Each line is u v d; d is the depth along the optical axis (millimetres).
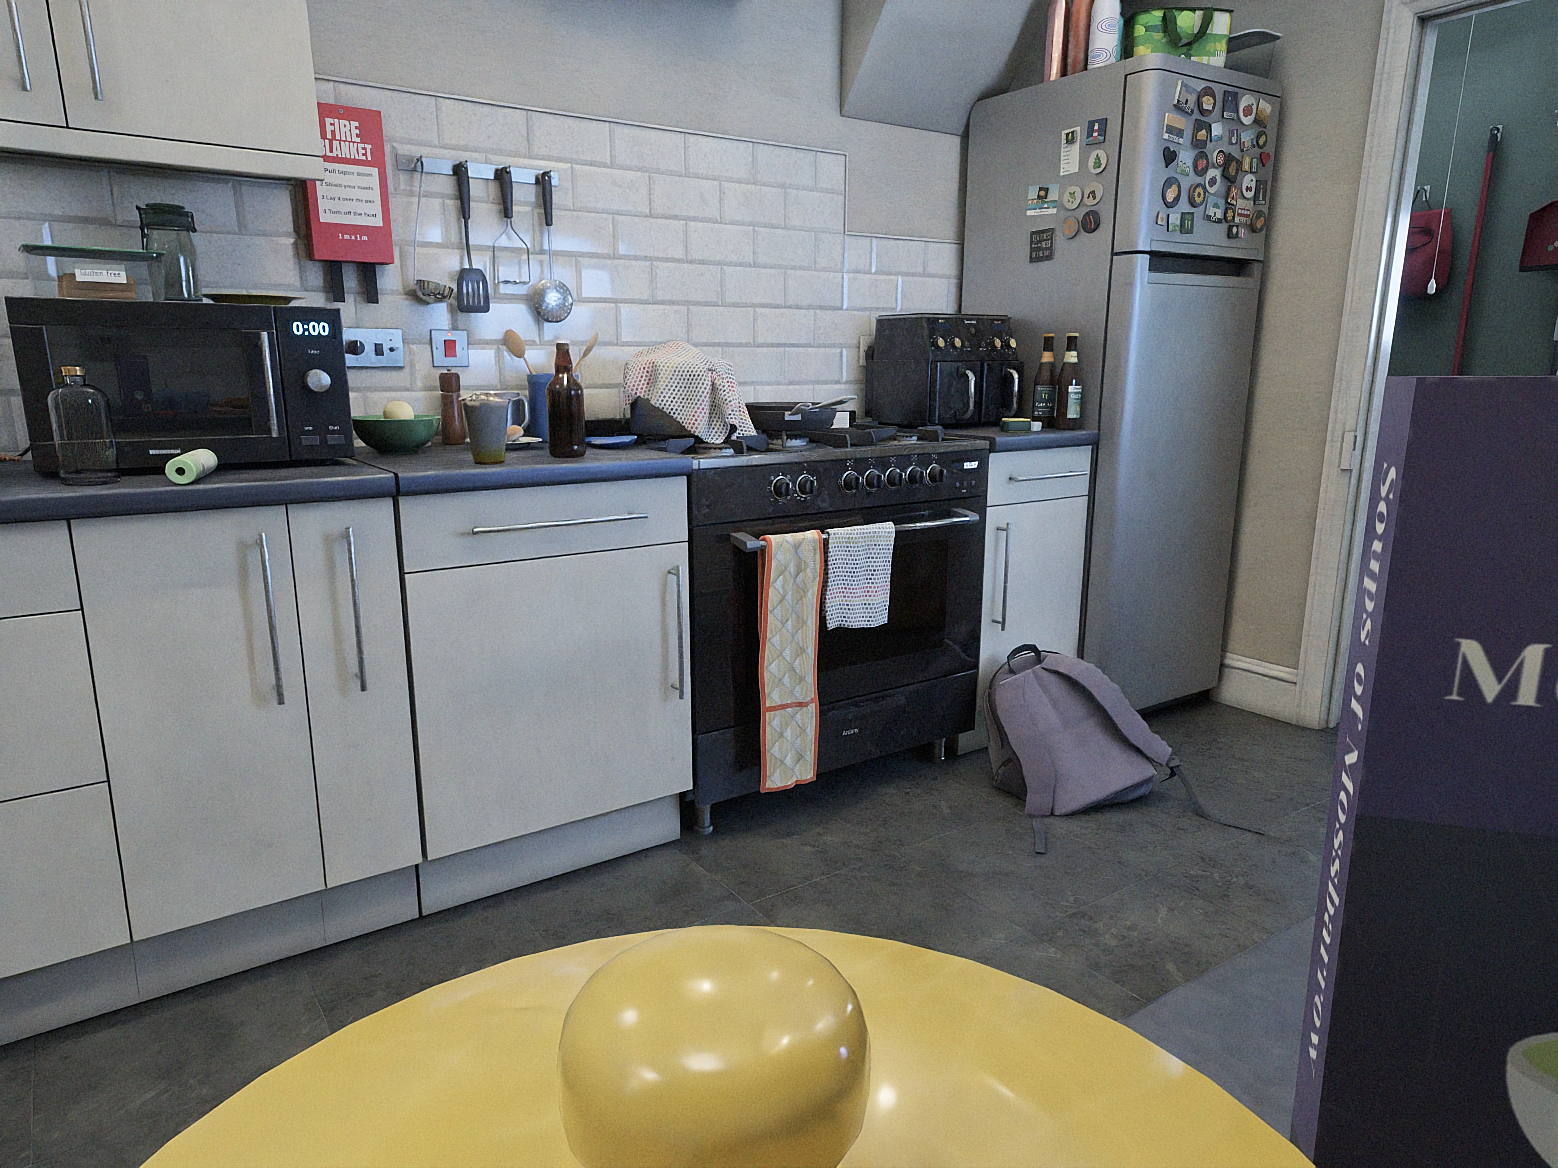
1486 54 3391
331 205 2187
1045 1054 123
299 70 1883
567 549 2050
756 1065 76
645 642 2193
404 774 1947
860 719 2586
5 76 1661
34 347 1653
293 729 1818
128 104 1753
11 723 1586
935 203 3190
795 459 2320
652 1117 74
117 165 2012
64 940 1681
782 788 2375
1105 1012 1791
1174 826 2496
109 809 1681
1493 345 3467
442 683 1955
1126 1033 132
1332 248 2940
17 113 1676
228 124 1837
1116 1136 109
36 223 1963
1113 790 2566
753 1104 74
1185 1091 120
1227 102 2807
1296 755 2942
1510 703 189
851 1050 81
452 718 1980
